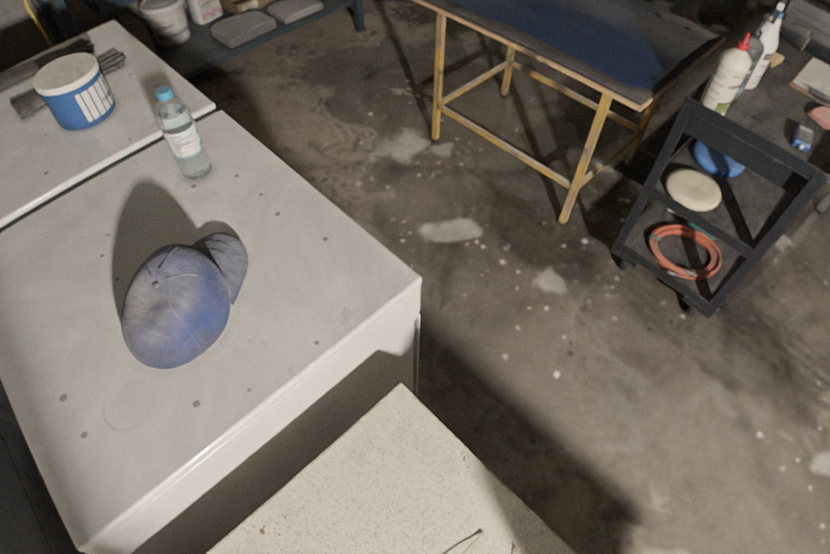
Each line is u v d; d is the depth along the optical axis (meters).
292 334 0.789
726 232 1.516
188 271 0.735
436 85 2.298
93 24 2.677
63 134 1.112
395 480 0.721
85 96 1.068
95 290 0.842
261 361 0.761
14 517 0.683
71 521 0.614
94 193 0.988
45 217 0.950
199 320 0.736
